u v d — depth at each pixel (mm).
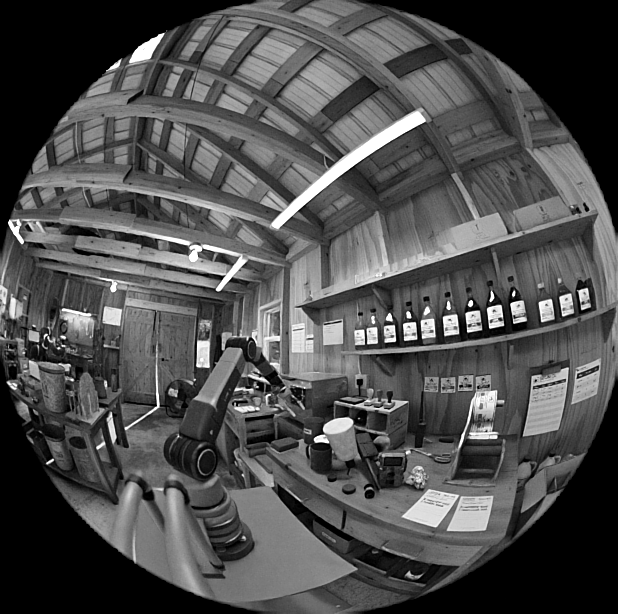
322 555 189
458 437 582
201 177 1718
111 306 2601
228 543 169
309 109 917
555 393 255
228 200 1173
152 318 3194
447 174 835
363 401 825
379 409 689
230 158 1287
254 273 2586
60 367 499
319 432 788
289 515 380
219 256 2954
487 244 517
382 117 824
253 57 488
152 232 1295
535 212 324
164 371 3146
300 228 1542
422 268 775
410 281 938
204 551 67
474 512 135
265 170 1521
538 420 287
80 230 999
